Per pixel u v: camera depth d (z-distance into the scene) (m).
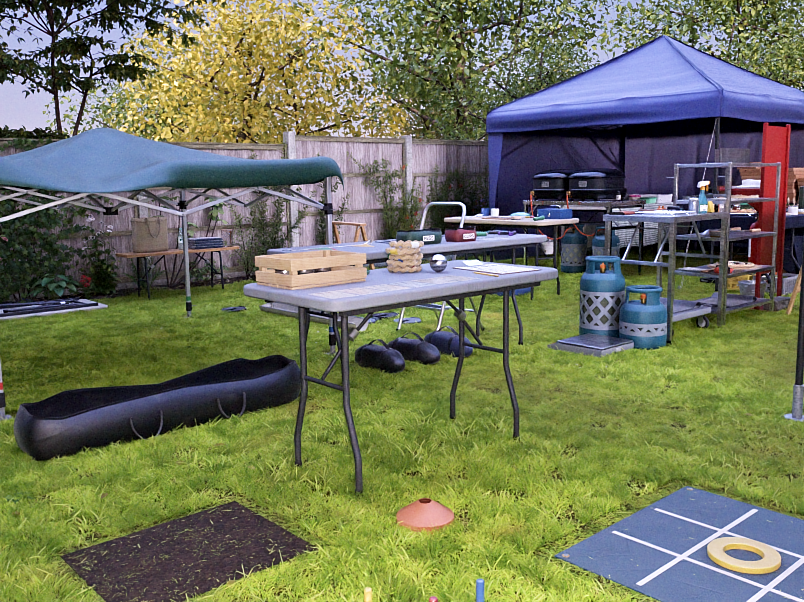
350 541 2.436
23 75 8.506
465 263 3.409
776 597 2.096
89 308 6.980
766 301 6.257
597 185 8.561
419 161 11.116
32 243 7.740
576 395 4.014
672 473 2.932
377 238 10.739
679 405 3.834
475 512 2.641
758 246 6.415
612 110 8.703
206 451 3.257
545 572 2.205
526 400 3.969
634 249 11.808
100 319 6.494
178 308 6.970
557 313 6.461
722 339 5.362
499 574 2.223
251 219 9.405
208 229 8.770
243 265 8.994
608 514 2.636
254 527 2.574
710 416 3.623
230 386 3.754
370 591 1.846
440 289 2.824
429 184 11.019
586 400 3.956
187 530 2.560
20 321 6.356
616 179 8.657
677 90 8.328
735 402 3.836
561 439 3.348
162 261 8.711
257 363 4.186
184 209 6.480
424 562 2.319
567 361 4.731
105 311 6.851
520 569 2.276
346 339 2.761
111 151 4.626
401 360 4.552
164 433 3.555
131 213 8.424
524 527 2.495
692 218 5.313
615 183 8.654
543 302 7.064
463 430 3.507
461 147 11.652
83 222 8.098
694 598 2.098
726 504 2.692
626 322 5.155
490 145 10.102
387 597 2.116
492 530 2.508
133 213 8.437
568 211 7.198
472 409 3.745
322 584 2.172
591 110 8.895
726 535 2.461
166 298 7.607
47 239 7.780
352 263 2.939
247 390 3.805
